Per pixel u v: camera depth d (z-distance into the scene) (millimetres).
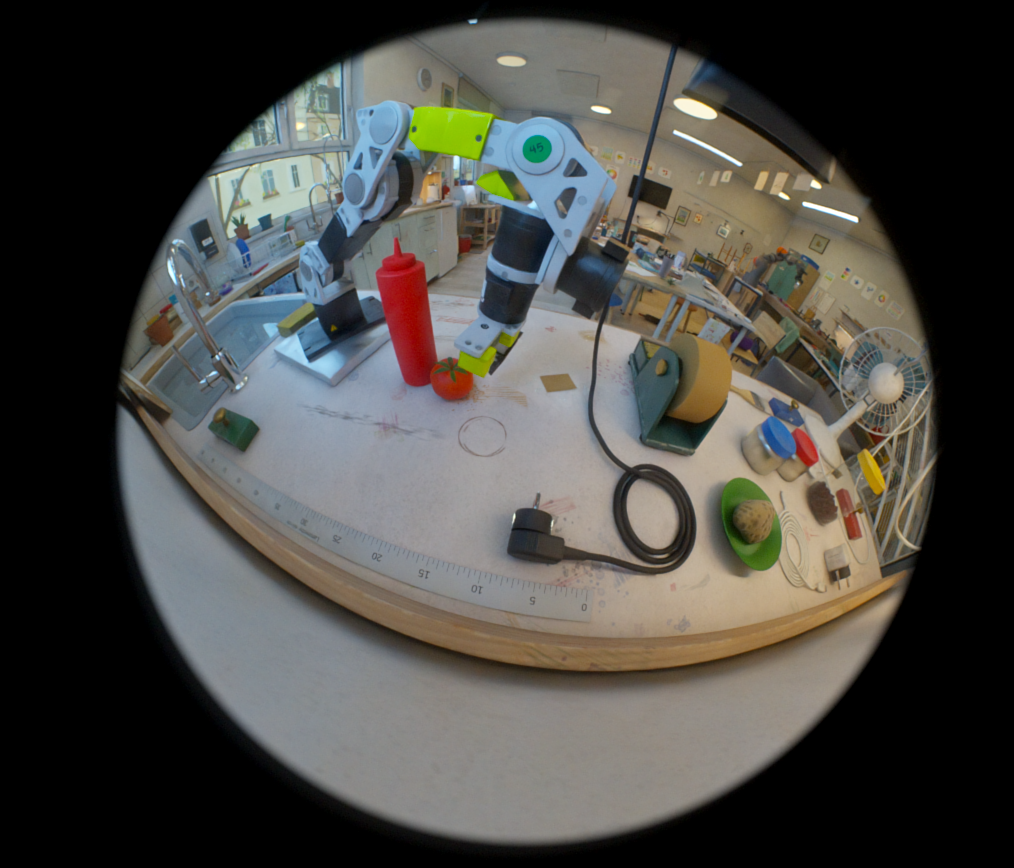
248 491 192
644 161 165
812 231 2263
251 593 73
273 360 331
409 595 179
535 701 88
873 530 248
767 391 472
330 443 254
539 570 209
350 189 145
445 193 2454
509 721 63
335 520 204
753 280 2200
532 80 1471
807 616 116
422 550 205
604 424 323
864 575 178
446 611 173
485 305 230
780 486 296
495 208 3284
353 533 200
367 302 414
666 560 215
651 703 81
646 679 125
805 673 54
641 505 258
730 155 1955
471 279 2656
